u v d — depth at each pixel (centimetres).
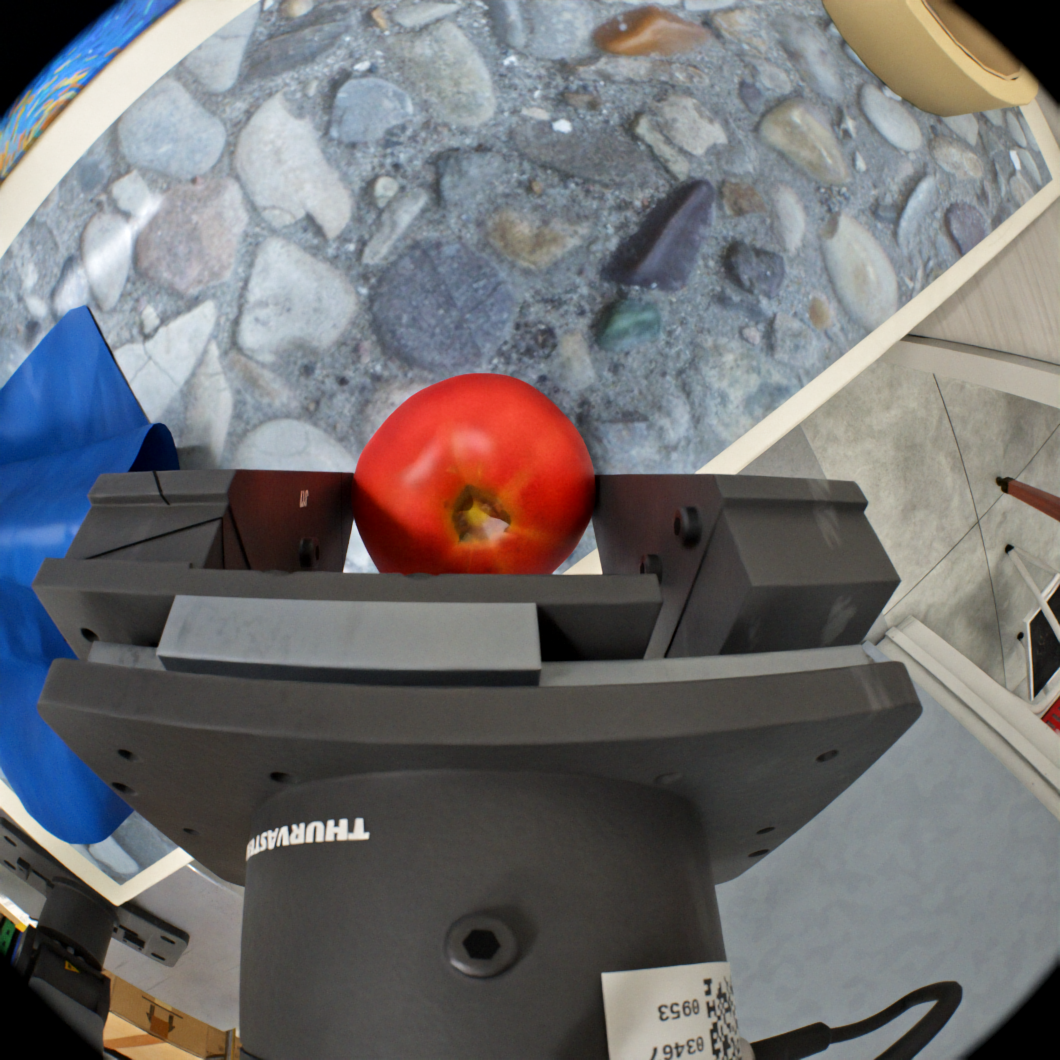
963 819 79.7
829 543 8.0
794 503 8.3
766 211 18.4
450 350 18.6
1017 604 139.6
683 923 5.2
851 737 6.0
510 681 6.0
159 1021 81.7
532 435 14.6
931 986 5.5
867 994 66.1
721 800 6.8
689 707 5.6
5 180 12.8
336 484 14.5
